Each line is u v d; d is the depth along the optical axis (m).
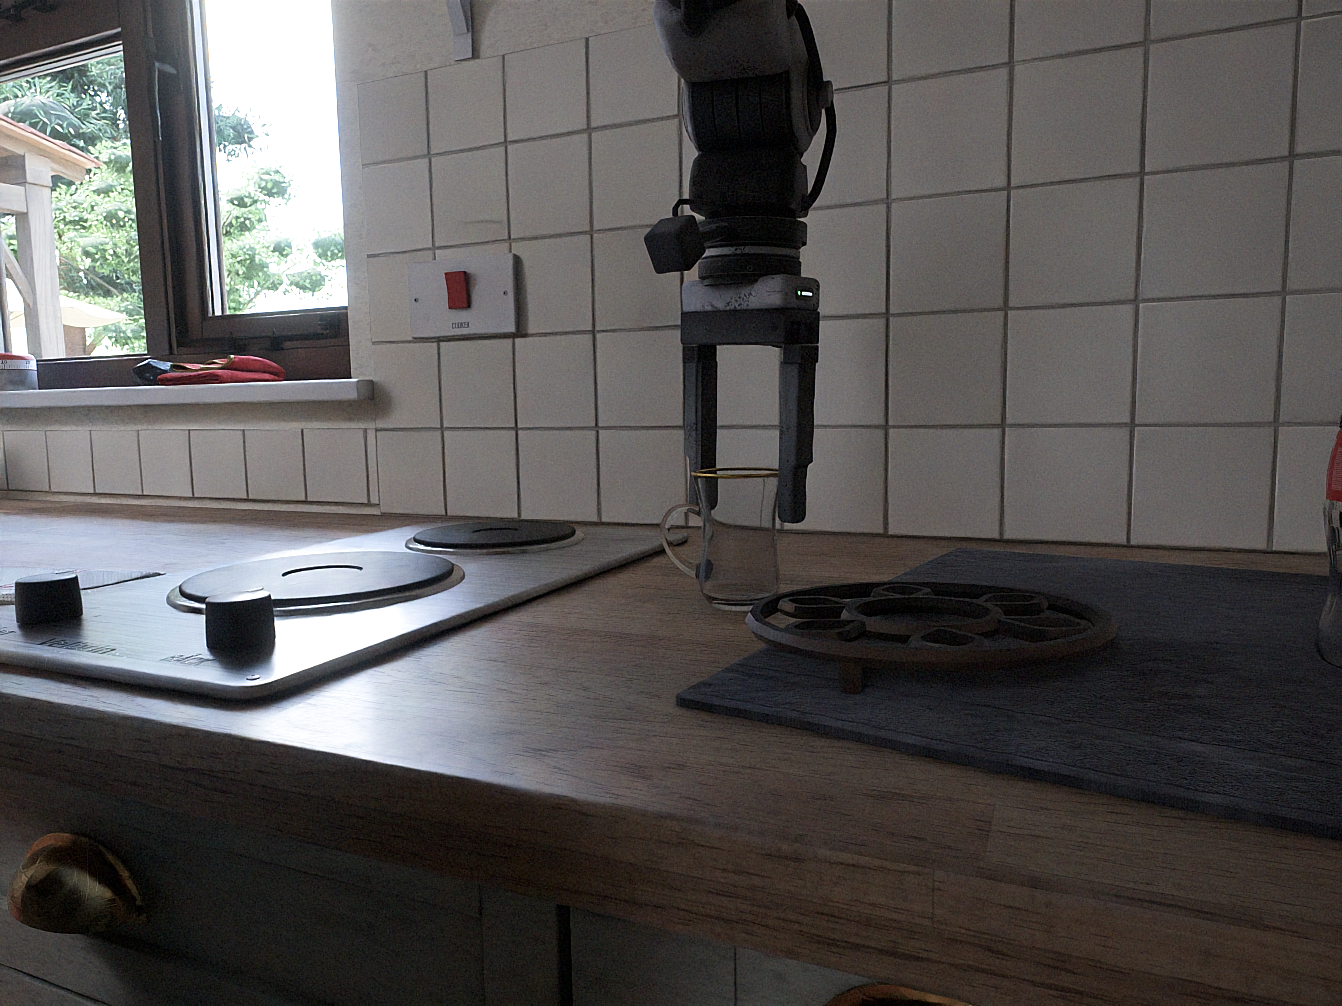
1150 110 0.745
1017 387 0.810
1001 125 0.792
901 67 0.820
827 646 0.402
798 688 0.408
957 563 0.703
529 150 0.984
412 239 1.059
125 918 0.470
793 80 0.516
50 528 1.053
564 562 0.716
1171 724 0.355
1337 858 0.260
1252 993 0.229
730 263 0.542
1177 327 0.754
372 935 0.422
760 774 0.326
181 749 0.386
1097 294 0.776
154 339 1.481
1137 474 0.778
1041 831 0.279
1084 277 0.779
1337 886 0.245
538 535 0.801
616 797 0.309
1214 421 0.751
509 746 0.357
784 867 0.278
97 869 0.476
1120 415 0.779
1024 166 0.788
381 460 1.114
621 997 0.359
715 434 0.612
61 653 0.475
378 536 0.878
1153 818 0.286
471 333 1.030
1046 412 0.802
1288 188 0.715
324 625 0.524
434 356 1.065
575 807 0.308
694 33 0.470
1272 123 0.713
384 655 0.490
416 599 0.590
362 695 0.423
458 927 0.400
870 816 0.292
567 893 0.312
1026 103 0.782
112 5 1.438
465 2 0.999
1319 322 0.715
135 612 0.568
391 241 1.072
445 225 1.039
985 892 0.254
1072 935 0.246
